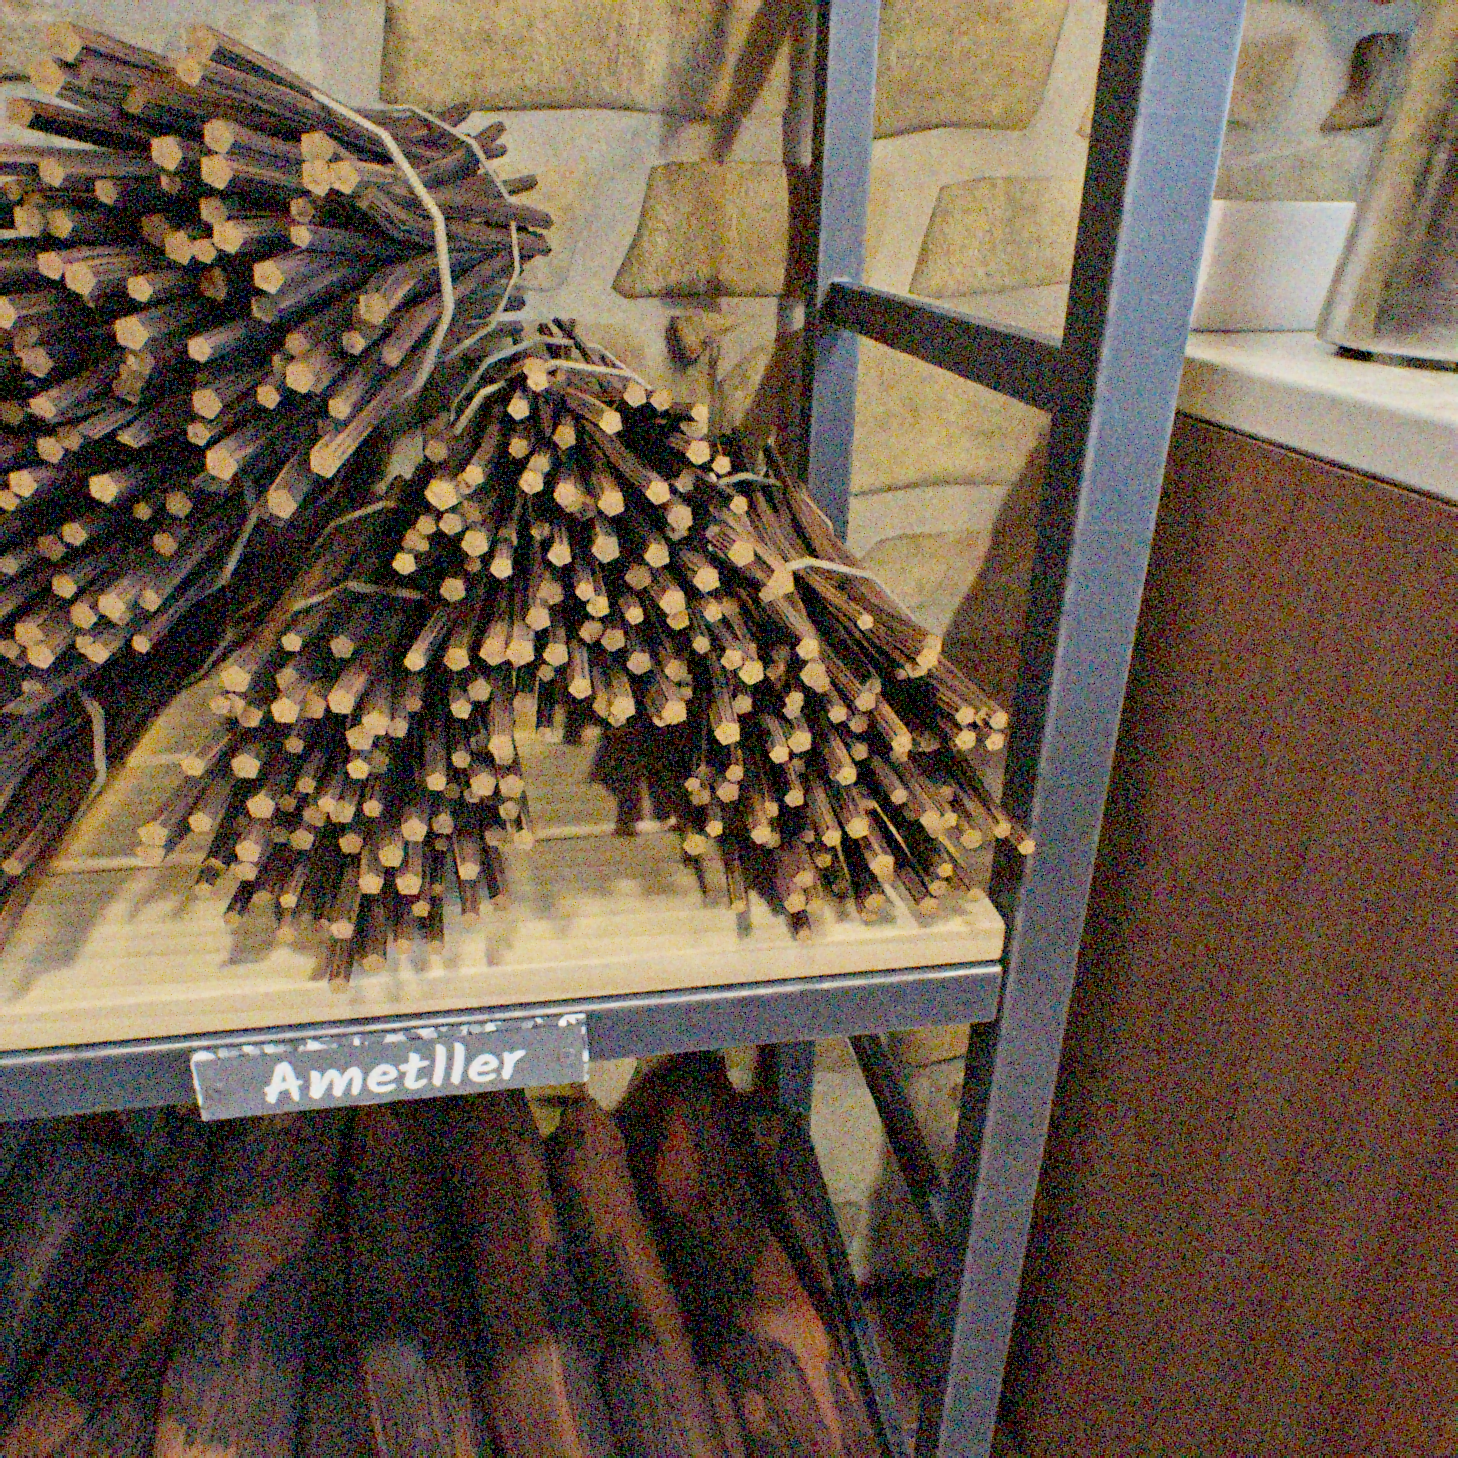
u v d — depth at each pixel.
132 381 0.323
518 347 0.584
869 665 0.441
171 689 0.588
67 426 0.331
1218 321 0.765
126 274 0.310
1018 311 0.778
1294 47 0.728
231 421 0.342
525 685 0.393
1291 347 0.694
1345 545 0.541
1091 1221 0.844
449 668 0.416
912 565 0.832
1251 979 0.634
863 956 0.448
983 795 0.443
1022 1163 0.506
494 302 0.592
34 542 0.364
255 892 0.403
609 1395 0.701
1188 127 0.334
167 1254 0.751
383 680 0.399
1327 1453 0.592
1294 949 0.596
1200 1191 0.697
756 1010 0.446
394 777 0.433
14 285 0.335
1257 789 0.619
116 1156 0.822
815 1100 1.041
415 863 0.393
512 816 0.404
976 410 0.791
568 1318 0.696
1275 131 0.757
